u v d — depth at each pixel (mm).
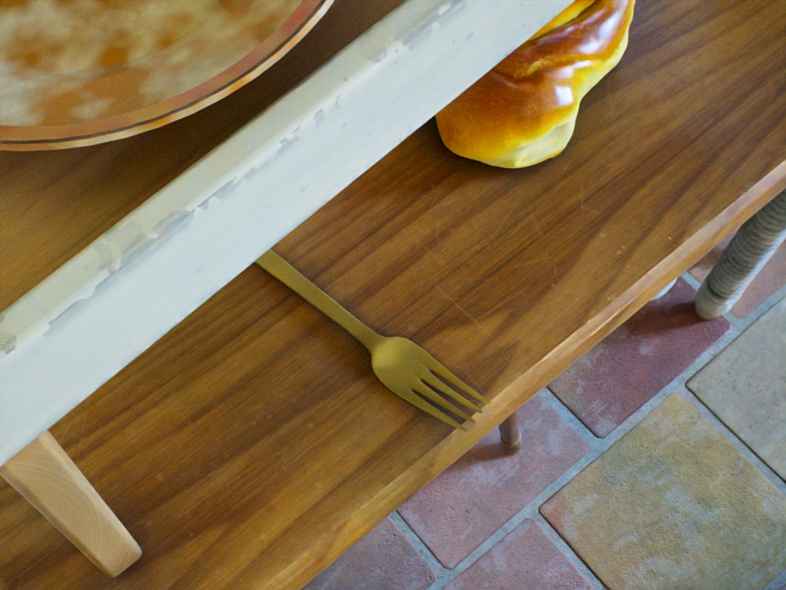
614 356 1252
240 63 239
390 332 487
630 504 1177
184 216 230
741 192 503
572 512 1178
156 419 479
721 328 1256
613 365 1247
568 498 1185
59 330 226
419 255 503
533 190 513
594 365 1249
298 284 498
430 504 1196
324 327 491
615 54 527
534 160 510
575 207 507
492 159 504
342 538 452
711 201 502
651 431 1210
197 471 467
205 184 232
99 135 232
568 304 486
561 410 1231
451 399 471
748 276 1107
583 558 1156
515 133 494
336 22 263
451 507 1192
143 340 259
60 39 262
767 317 1256
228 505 459
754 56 535
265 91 256
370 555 1177
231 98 256
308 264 506
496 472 1205
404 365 478
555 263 495
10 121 240
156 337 263
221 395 481
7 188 251
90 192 248
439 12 248
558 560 1157
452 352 481
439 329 486
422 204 515
